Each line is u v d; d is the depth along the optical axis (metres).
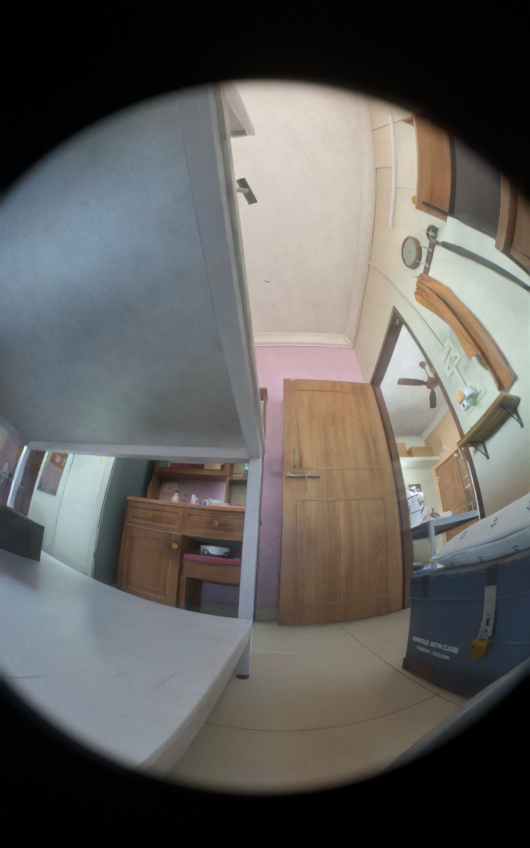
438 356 0.981
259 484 0.780
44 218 0.125
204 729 0.158
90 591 0.425
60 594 0.284
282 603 1.230
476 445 0.703
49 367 0.491
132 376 0.554
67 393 0.603
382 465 1.690
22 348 0.400
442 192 0.344
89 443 0.914
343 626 1.025
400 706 0.164
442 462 3.656
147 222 0.229
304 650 0.700
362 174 0.901
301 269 1.976
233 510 1.333
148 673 0.148
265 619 1.293
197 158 0.124
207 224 0.225
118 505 1.399
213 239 0.248
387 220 1.047
